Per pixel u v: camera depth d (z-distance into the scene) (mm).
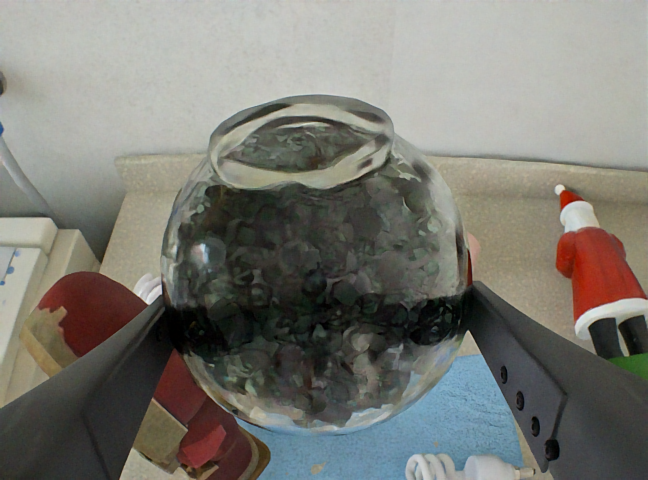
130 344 88
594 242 498
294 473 414
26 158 601
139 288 477
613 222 597
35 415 59
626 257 561
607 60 461
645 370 387
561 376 70
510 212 605
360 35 466
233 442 314
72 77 495
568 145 572
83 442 62
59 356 167
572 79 489
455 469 413
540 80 496
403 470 415
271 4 437
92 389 70
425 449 427
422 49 477
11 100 513
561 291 532
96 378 73
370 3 435
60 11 420
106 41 460
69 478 55
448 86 514
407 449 428
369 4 436
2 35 431
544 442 70
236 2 434
